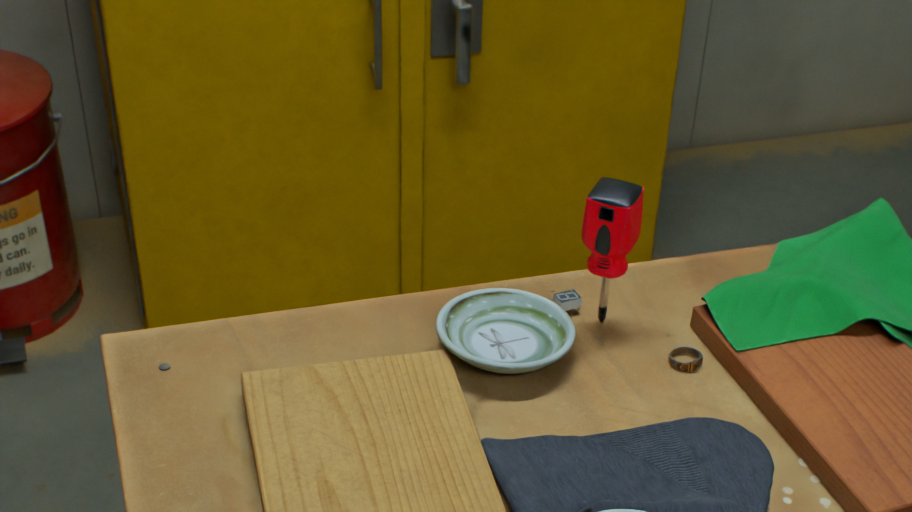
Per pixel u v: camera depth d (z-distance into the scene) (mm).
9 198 2235
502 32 2164
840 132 3061
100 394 2310
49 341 2414
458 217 2361
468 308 1002
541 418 938
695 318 1010
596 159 2361
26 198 2258
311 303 2392
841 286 1009
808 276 1015
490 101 2236
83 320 2463
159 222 2214
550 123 2292
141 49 2027
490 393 957
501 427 930
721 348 983
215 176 2189
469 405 946
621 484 881
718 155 2970
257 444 881
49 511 2098
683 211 2795
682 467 897
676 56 2275
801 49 2905
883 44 2952
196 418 928
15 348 2338
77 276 2465
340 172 2245
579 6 2172
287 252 2314
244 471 890
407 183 2286
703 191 2856
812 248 1061
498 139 2285
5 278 2311
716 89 2911
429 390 927
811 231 2752
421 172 2280
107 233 2676
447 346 953
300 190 2246
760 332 984
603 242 957
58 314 2474
